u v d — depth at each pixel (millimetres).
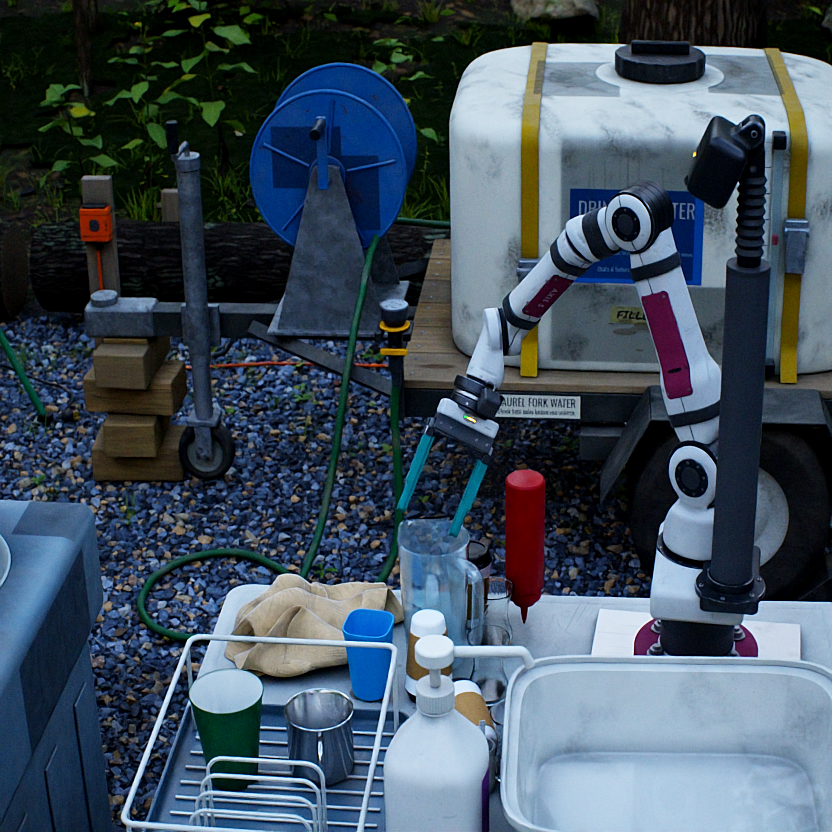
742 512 2011
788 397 3707
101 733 3503
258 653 2273
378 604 2369
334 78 4190
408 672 2231
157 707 3578
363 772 2105
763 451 3660
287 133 4002
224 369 5131
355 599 2400
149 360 4339
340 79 4189
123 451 4391
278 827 2010
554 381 3829
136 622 3876
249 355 5215
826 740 1968
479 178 3760
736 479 1995
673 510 2132
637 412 3765
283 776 2100
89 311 4323
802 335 3789
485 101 3835
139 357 4283
